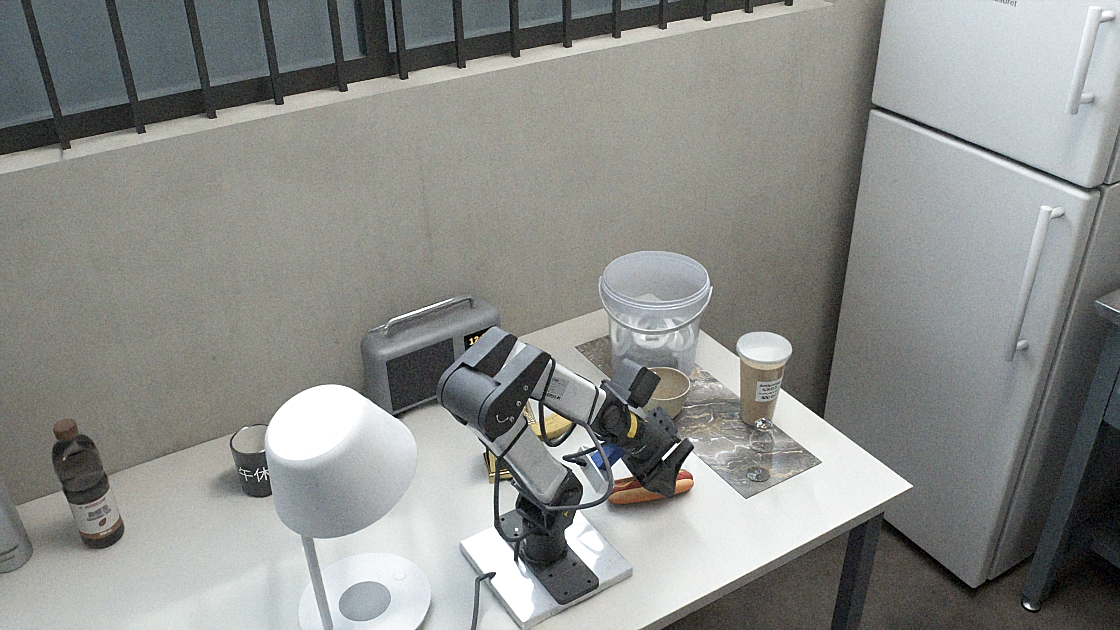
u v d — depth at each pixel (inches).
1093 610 90.15
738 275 89.88
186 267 61.85
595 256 79.66
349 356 71.45
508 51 70.64
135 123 57.92
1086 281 74.93
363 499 46.72
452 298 69.67
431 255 71.27
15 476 61.90
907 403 91.33
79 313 59.48
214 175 60.15
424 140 66.77
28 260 56.47
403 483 48.12
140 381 63.64
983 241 78.48
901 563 96.02
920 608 91.08
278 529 60.59
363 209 66.68
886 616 90.39
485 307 71.14
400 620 53.49
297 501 46.56
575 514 60.38
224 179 60.61
